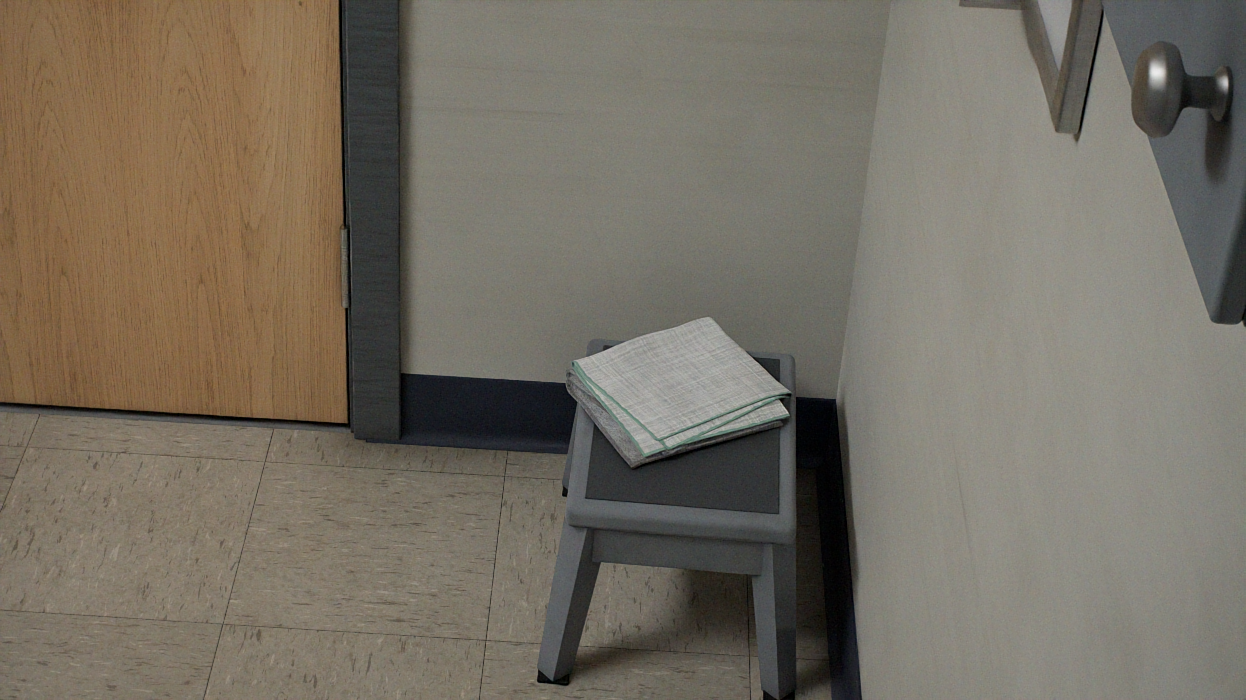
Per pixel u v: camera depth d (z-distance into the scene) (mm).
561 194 2605
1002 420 1618
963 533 1758
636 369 2521
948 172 1952
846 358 2679
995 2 1550
